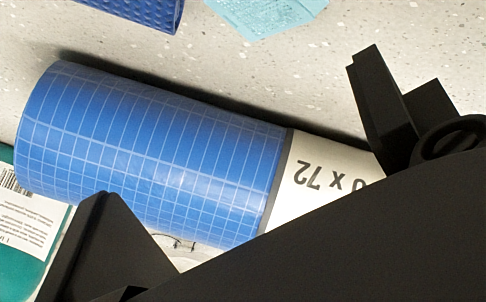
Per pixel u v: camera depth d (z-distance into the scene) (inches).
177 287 2.99
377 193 2.78
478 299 2.08
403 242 2.45
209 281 2.89
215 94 14.07
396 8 10.48
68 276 5.01
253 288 2.68
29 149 12.87
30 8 13.12
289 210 12.81
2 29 14.05
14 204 18.80
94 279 5.13
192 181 12.80
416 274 2.29
